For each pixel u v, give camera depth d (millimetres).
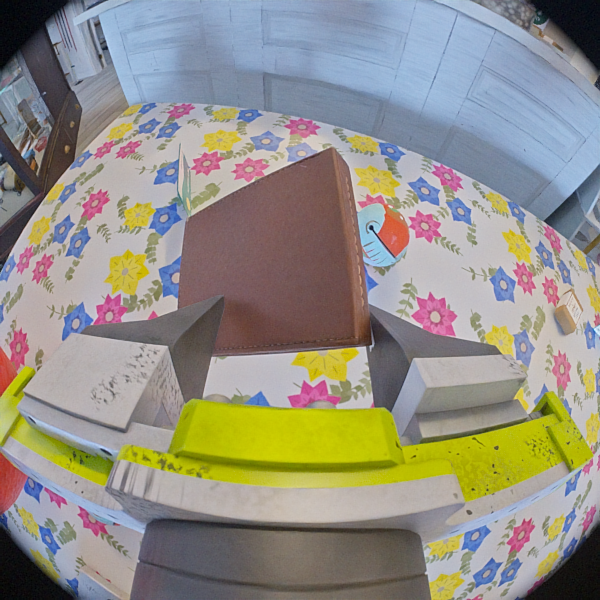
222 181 315
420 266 284
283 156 335
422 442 59
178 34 464
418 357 74
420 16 307
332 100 598
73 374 53
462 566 158
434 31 327
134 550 158
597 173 388
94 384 52
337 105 608
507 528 172
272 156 335
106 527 163
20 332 229
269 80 593
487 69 349
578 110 275
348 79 525
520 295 279
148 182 315
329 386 236
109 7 297
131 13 370
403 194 321
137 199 304
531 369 244
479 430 58
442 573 157
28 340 227
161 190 309
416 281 277
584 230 767
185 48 511
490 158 552
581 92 232
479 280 282
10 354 217
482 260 293
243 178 318
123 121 378
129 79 625
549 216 646
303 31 429
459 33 304
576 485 177
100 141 358
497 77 354
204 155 334
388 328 94
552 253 311
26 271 261
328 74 528
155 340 73
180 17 410
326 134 358
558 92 279
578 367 244
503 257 298
